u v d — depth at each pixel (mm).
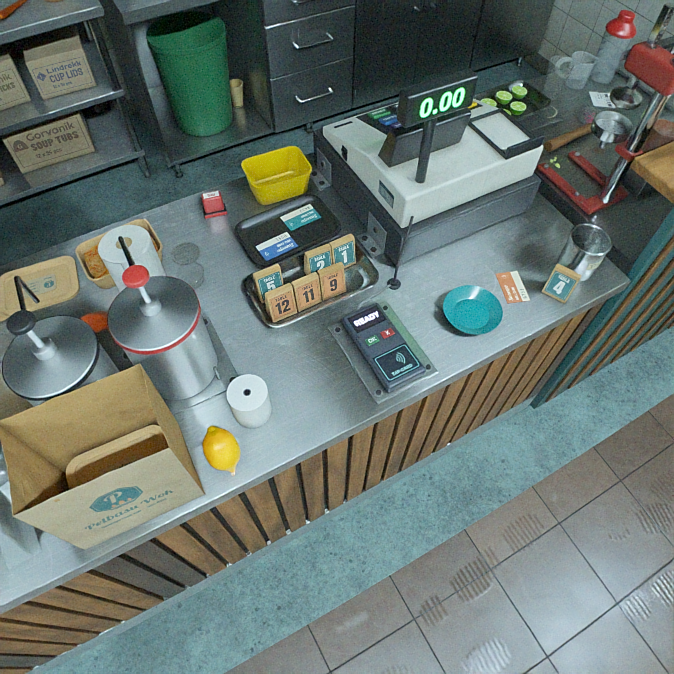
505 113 1209
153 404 783
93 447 915
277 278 1120
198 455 965
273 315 1104
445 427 1460
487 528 1763
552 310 1153
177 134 2650
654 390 2053
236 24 2487
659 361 2126
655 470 1875
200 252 1229
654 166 1093
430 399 1172
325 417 1010
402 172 1103
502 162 1132
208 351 986
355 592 1651
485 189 1177
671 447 1923
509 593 1652
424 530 1758
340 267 1109
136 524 887
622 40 2675
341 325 1114
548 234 1277
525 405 1800
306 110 2666
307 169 1305
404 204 1076
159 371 918
